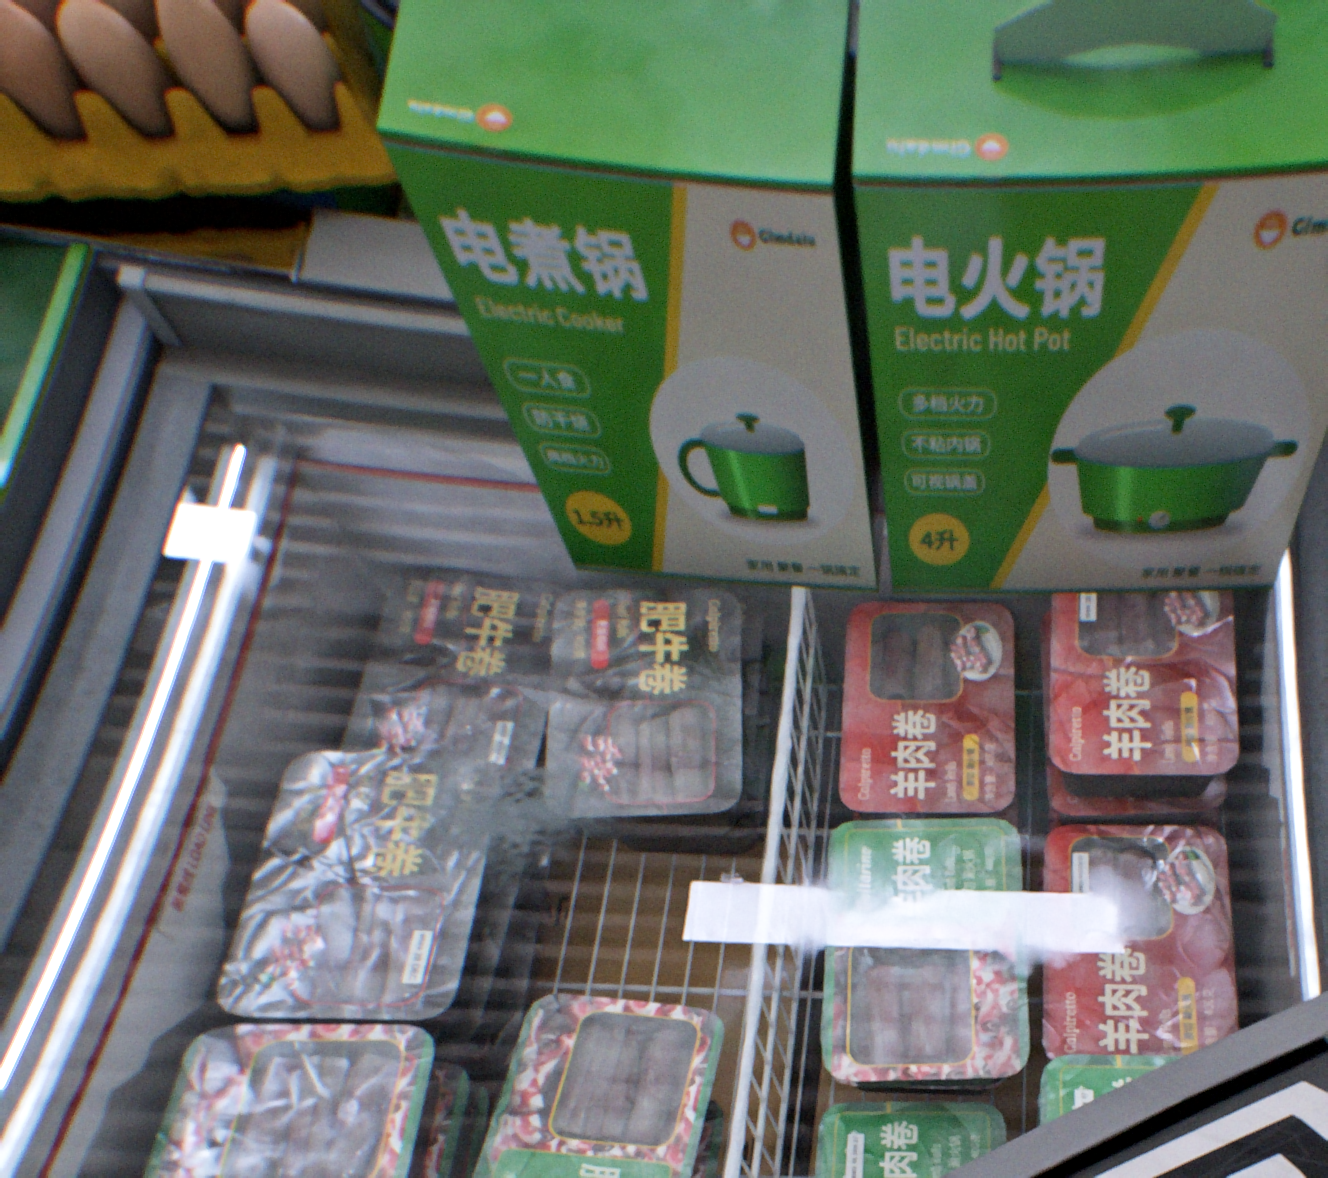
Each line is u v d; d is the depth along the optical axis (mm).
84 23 772
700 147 564
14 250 817
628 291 605
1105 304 597
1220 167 550
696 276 596
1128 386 633
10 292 802
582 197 573
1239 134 557
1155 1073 129
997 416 647
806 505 702
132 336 814
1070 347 615
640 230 581
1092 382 631
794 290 596
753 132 568
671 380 642
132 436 795
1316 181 556
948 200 560
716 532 725
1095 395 637
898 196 559
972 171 553
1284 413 647
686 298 605
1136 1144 118
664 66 581
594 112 570
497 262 602
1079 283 589
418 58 579
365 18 829
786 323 610
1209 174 552
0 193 801
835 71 581
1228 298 596
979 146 558
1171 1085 125
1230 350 617
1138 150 555
